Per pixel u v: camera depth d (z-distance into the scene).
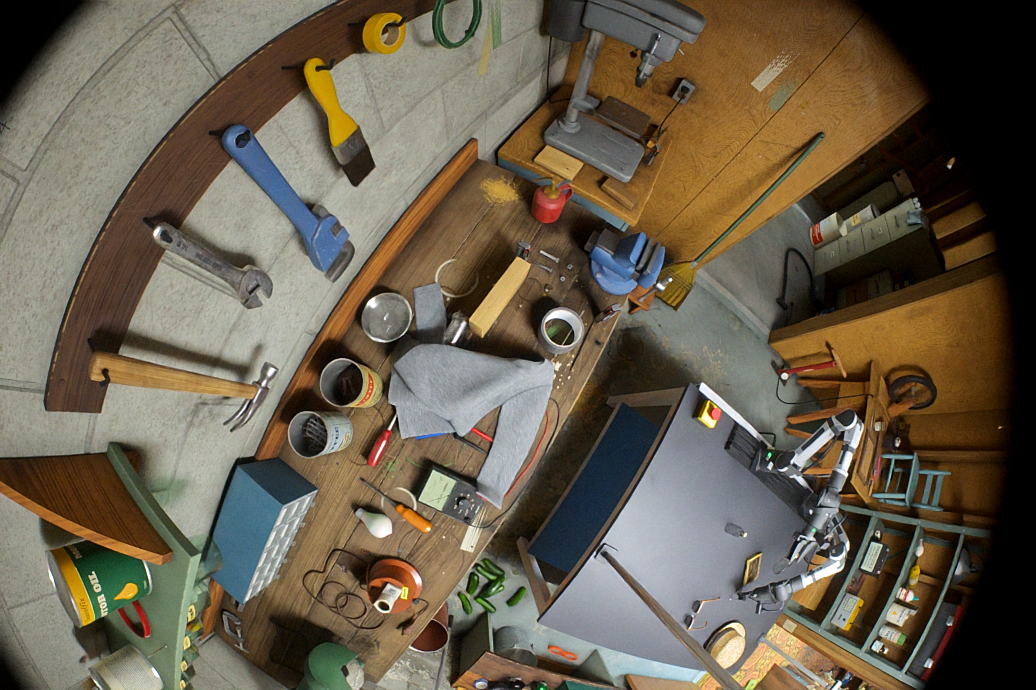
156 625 0.214
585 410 1.619
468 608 1.472
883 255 0.888
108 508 0.187
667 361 1.641
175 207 0.211
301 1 0.142
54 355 0.130
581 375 0.755
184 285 0.295
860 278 1.240
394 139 0.499
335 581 0.707
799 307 1.674
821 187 1.670
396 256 0.782
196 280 0.311
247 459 0.642
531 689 1.070
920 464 0.557
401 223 0.709
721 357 1.640
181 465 0.420
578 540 1.328
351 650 0.627
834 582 0.907
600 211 0.951
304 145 0.339
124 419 0.268
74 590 0.097
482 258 0.786
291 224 0.425
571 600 0.837
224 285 0.368
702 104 0.698
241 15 0.108
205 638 0.625
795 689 0.870
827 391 1.433
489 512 0.726
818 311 1.671
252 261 0.394
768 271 1.702
